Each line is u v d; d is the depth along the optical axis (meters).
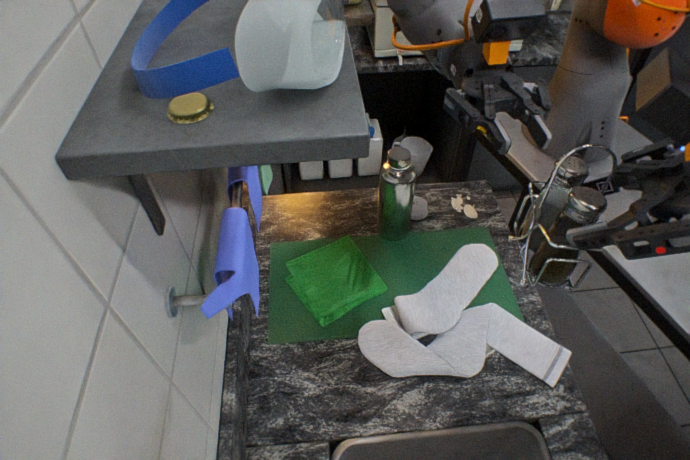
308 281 0.860
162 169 0.276
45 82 0.259
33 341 0.232
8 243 0.219
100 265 0.312
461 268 0.869
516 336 0.773
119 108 0.295
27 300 0.230
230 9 0.400
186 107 0.282
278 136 0.270
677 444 1.170
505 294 0.837
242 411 0.661
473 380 0.729
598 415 1.231
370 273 0.864
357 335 0.786
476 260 0.884
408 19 0.618
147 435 0.365
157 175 0.439
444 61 0.591
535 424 0.694
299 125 0.277
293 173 2.302
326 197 1.023
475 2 0.577
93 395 0.287
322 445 0.666
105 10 0.344
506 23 0.469
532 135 0.514
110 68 0.332
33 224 0.240
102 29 0.337
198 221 0.575
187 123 0.280
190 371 0.493
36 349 0.234
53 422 0.242
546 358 0.745
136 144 0.268
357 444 0.667
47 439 0.235
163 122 0.282
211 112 0.289
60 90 0.275
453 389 0.720
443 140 2.150
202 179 0.610
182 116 0.278
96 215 0.311
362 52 1.691
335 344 0.778
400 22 0.641
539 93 0.529
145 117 0.287
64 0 0.284
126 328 0.345
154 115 0.288
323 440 0.674
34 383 0.229
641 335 1.737
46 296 0.247
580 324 1.426
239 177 0.555
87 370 0.283
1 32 0.221
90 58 0.316
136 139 0.271
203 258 0.586
